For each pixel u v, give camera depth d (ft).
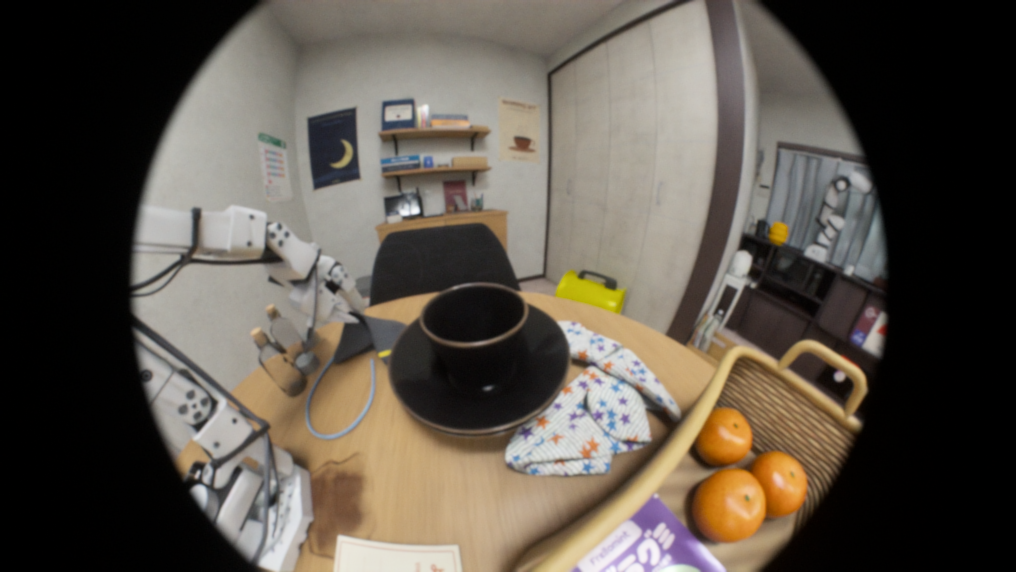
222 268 0.965
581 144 4.042
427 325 0.532
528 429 0.501
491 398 0.560
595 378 0.614
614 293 3.503
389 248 1.173
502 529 0.256
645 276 3.463
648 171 2.801
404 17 1.621
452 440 0.475
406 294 1.322
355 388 0.592
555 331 0.689
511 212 5.609
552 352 0.627
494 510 0.300
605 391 0.555
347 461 0.342
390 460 0.385
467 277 1.400
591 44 2.348
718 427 0.280
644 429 0.416
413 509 0.276
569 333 0.869
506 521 0.274
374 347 0.726
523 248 6.321
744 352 0.310
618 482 0.331
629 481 0.267
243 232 0.196
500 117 4.200
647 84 2.008
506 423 0.379
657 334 0.870
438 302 0.628
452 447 0.454
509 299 0.666
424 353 0.660
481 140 4.331
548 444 0.414
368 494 0.278
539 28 2.422
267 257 0.334
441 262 1.328
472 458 0.429
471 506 0.306
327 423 0.430
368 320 0.768
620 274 4.065
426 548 0.191
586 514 0.247
